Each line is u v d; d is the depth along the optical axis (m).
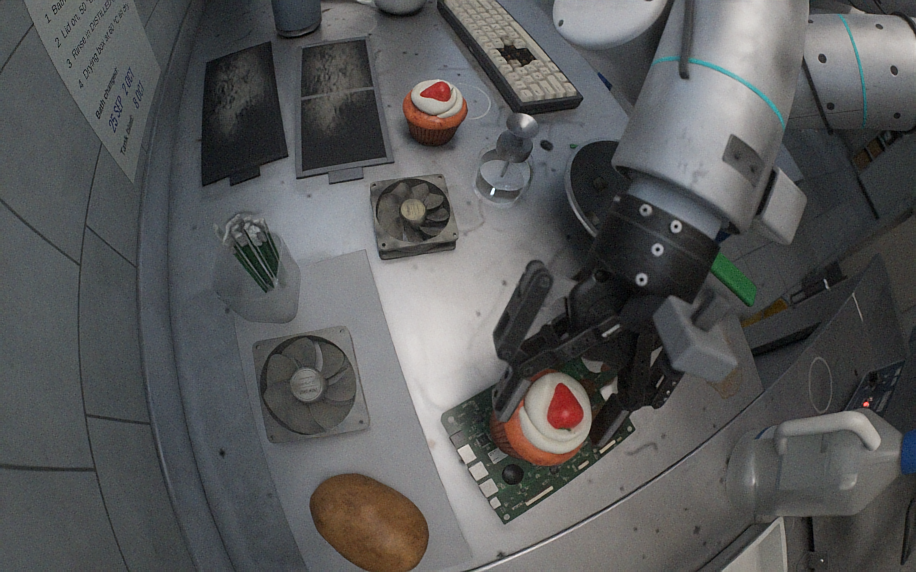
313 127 0.441
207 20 0.520
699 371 0.147
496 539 0.302
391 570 0.229
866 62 0.132
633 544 0.310
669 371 0.165
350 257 0.383
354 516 0.241
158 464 0.222
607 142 0.430
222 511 0.267
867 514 0.212
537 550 0.301
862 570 0.179
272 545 0.265
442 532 0.295
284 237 0.384
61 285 0.161
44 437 0.105
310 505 0.256
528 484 0.326
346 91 0.469
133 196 0.292
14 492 0.061
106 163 0.239
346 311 0.361
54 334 0.144
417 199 0.399
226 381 0.318
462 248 0.410
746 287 0.374
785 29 0.132
